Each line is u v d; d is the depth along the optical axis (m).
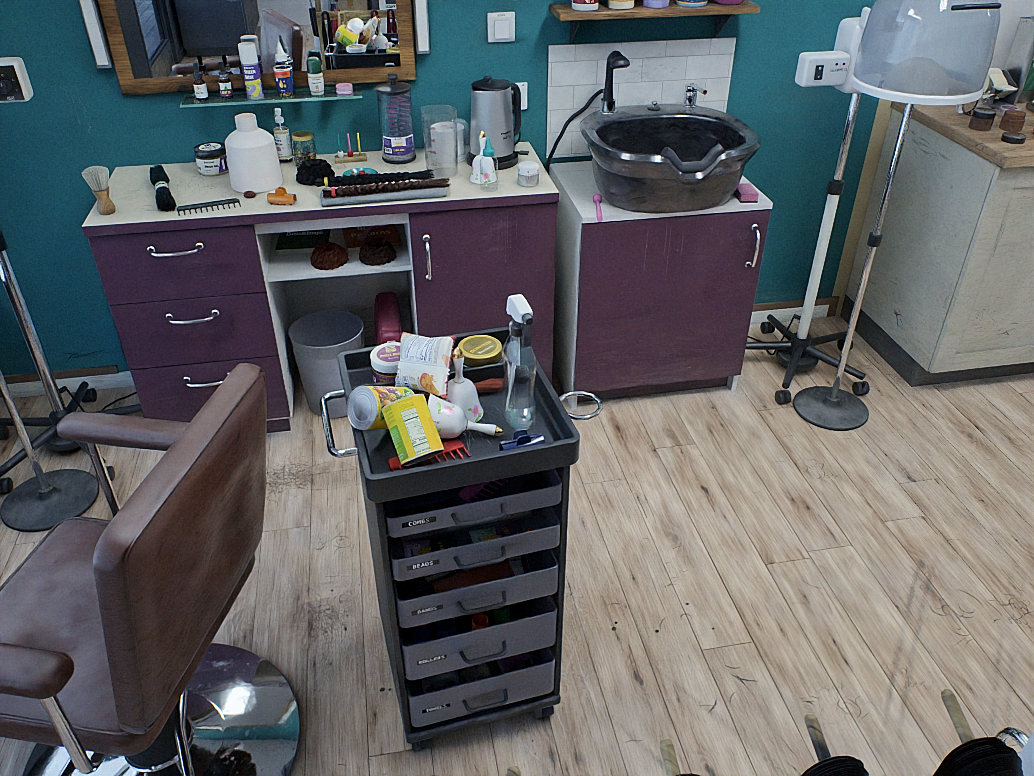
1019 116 2.751
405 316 3.061
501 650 1.717
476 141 2.543
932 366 2.889
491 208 2.427
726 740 1.879
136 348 2.468
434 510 1.452
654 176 2.399
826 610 2.181
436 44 2.567
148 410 2.592
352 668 2.035
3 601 1.587
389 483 1.370
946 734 1.891
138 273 2.341
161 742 1.740
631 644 2.093
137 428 1.660
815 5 2.714
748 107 2.868
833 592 2.232
